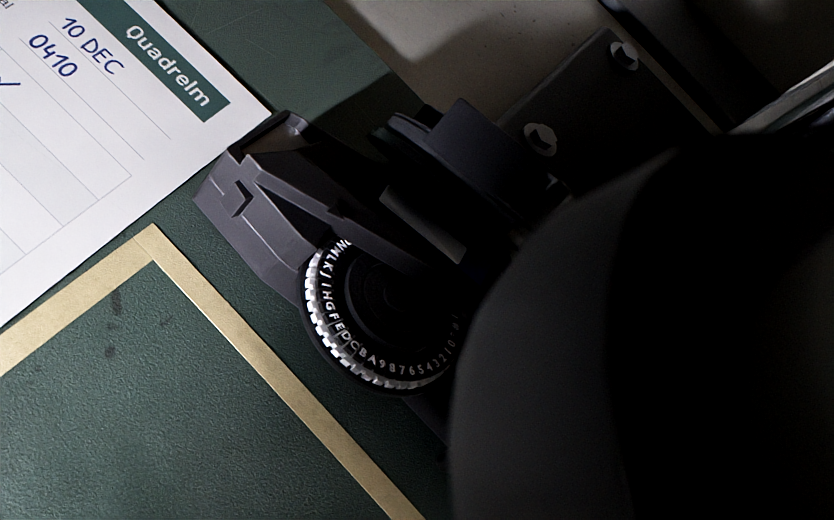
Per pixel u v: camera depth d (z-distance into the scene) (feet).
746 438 0.249
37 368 0.827
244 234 0.913
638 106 1.188
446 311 0.896
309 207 0.858
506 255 0.926
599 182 1.103
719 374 0.255
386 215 0.893
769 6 1.304
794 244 0.290
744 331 0.265
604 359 0.242
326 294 0.858
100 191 0.911
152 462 0.828
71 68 0.957
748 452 0.248
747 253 0.280
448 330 0.888
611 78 1.192
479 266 0.907
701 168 0.288
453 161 0.853
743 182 0.293
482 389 0.287
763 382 0.248
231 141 0.986
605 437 0.236
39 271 0.859
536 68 1.221
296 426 0.886
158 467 0.828
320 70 1.072
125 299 0.879
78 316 0.857
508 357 0.282
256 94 1.026
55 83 0.944
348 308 0.861
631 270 0.258
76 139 0.926
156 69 0.992
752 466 0.246
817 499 0.224
